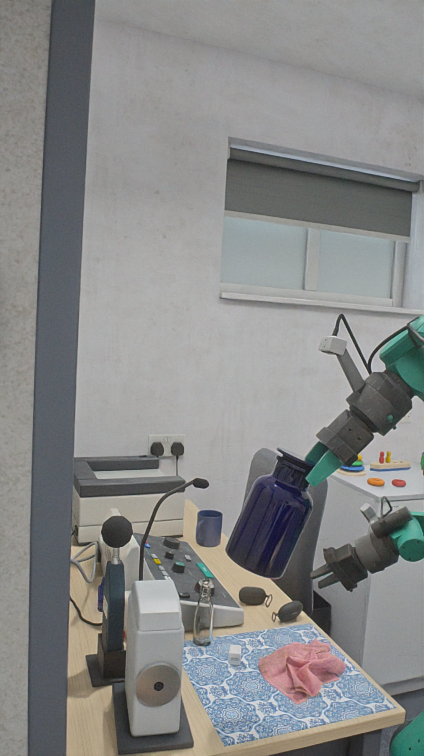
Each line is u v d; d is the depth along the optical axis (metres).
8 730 0.614
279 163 2.292
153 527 1.738
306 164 2.329
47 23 0.557
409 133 2.420
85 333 2.032
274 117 2.198
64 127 0.569
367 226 2.503
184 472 2.215
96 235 2.011
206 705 0.976
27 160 0.564
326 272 2.559
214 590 1.293
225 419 2.253
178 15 1.891
